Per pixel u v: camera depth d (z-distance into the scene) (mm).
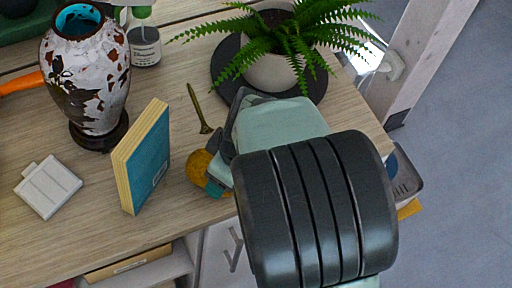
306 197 315
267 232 309
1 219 837
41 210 843
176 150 948
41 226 842
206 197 910
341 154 327
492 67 2309
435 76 2226
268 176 322
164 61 1045
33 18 1058
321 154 330
